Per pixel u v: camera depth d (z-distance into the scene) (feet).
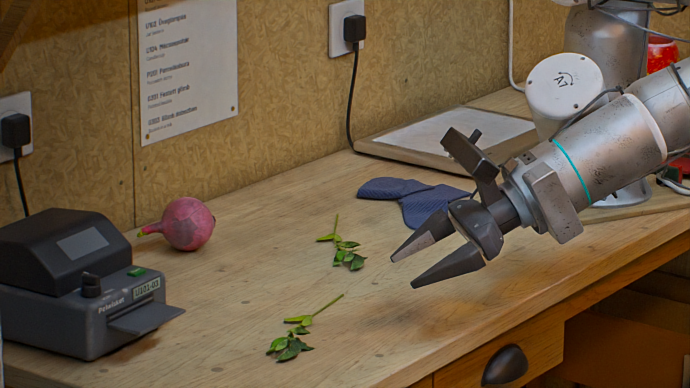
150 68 9.341
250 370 7.923
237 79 9.909
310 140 10.516
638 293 12.960
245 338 8.231
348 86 10.710
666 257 10.113
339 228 9.552
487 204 8.212
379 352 8.138
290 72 10.259
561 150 8.203
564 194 8.117
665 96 8.667
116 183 9.307
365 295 8.734
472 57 11.696
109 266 8.161
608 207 9.862
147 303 8.149
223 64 9.784
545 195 8.088
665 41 12.243
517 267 9.126
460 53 11.579
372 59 10.849
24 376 7.877
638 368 11.968
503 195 8.234
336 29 10.470
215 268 8.988
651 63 12.008
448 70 11.506
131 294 8.049
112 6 9.057
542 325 9.050
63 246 8.006
